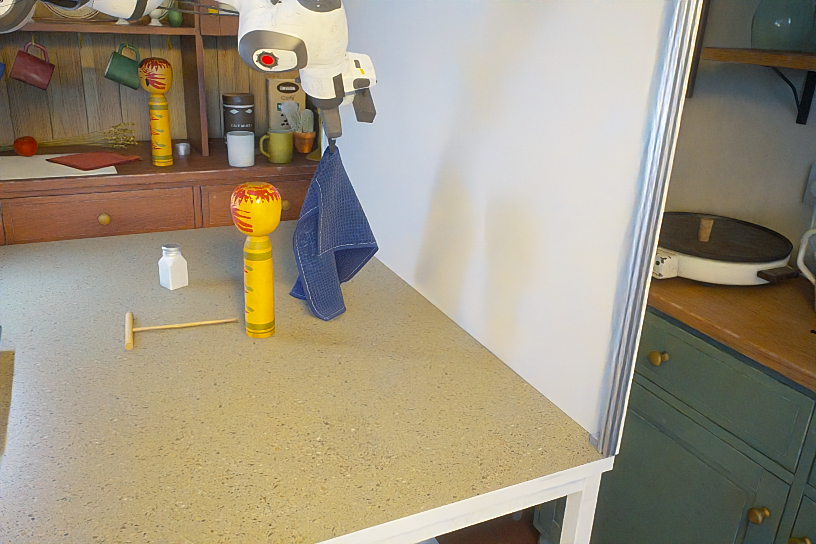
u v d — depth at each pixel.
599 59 0.972
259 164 2.098
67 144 2.146
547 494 1.017
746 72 1.569
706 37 1.654
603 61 0.965
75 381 1.163
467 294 1.389
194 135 2.259
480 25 1.234
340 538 0.856
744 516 1.219
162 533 0.845
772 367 1.105
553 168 1.094
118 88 2.261
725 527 1.255
